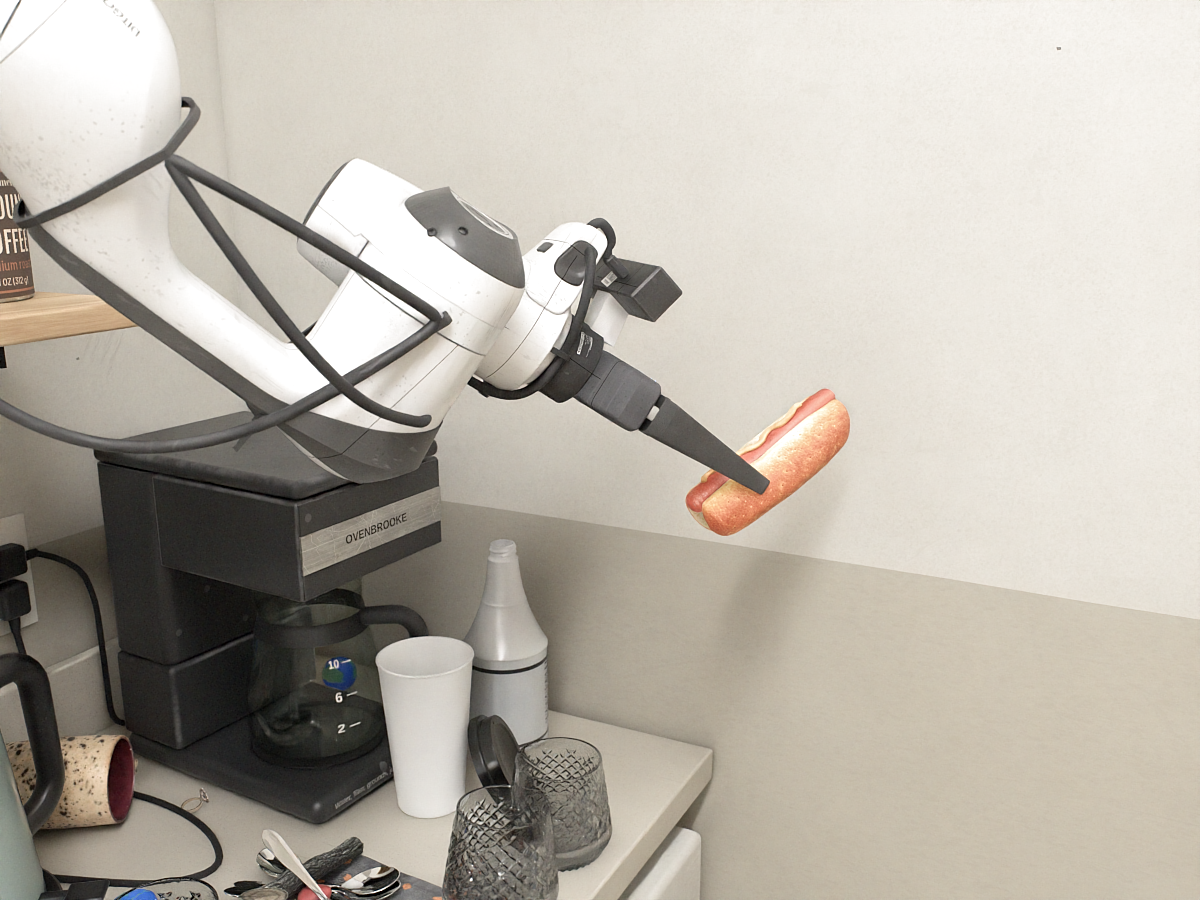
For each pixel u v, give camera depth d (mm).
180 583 1073
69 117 513
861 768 1106
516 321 748
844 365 1022
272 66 1234
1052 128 901
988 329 958
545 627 1240
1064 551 972
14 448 1092
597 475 1166
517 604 1125
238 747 1109
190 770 1096
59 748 950
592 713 1238
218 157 1281
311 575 962
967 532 1006
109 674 1205
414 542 1077
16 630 1092
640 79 1048
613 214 1091
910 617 1048
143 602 1075
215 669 1124
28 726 932
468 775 1117
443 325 635
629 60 1048
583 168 1094
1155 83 862
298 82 1224
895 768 1089
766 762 1153
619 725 1225
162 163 554
